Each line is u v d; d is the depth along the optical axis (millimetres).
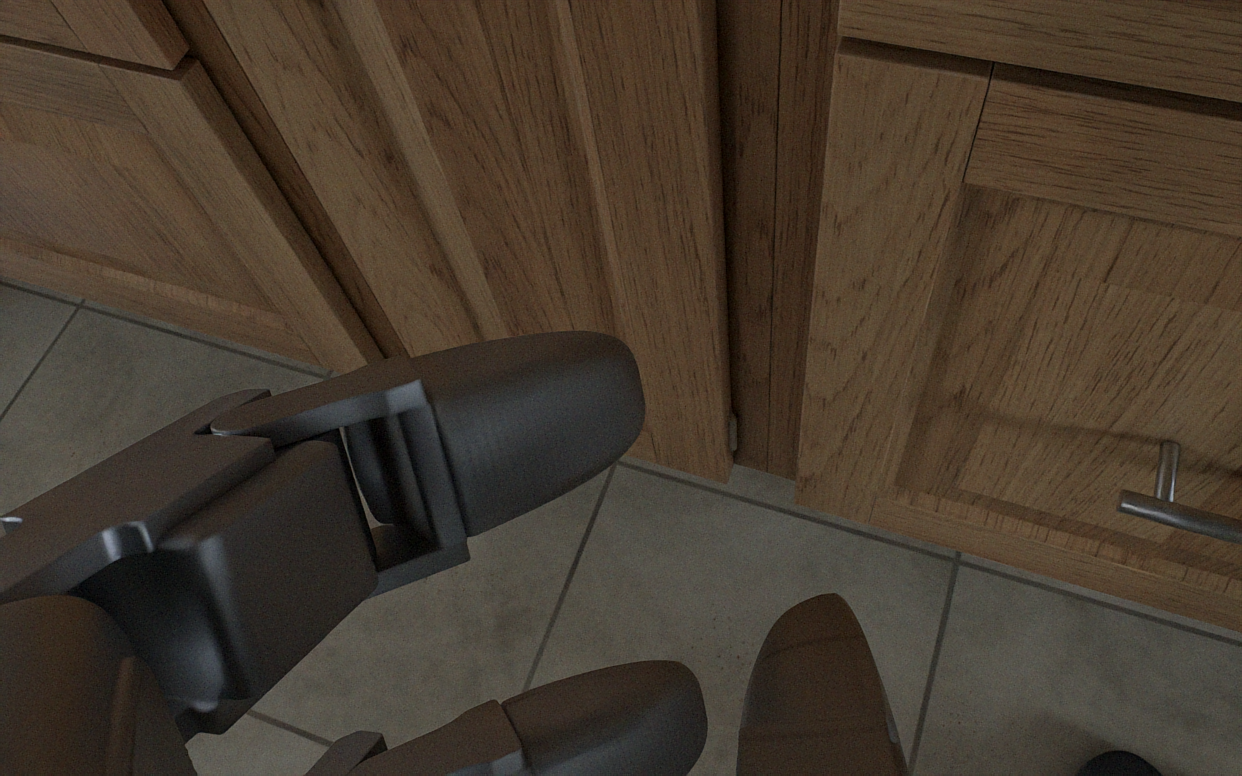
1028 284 459
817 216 498
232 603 103
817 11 392
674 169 472
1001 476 619
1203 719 766
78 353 1045
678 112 437
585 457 139
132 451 122
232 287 793
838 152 424
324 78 507
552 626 854
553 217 549
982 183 411
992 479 626
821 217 465
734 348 638
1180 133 357
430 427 128
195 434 123
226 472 110
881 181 430
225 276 780
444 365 135
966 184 416
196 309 857
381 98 517
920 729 784
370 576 123
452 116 499
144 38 532
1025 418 553
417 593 881
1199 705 771
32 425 1008
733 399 699
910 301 496
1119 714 774
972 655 806
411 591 882
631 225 524
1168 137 360
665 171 476
